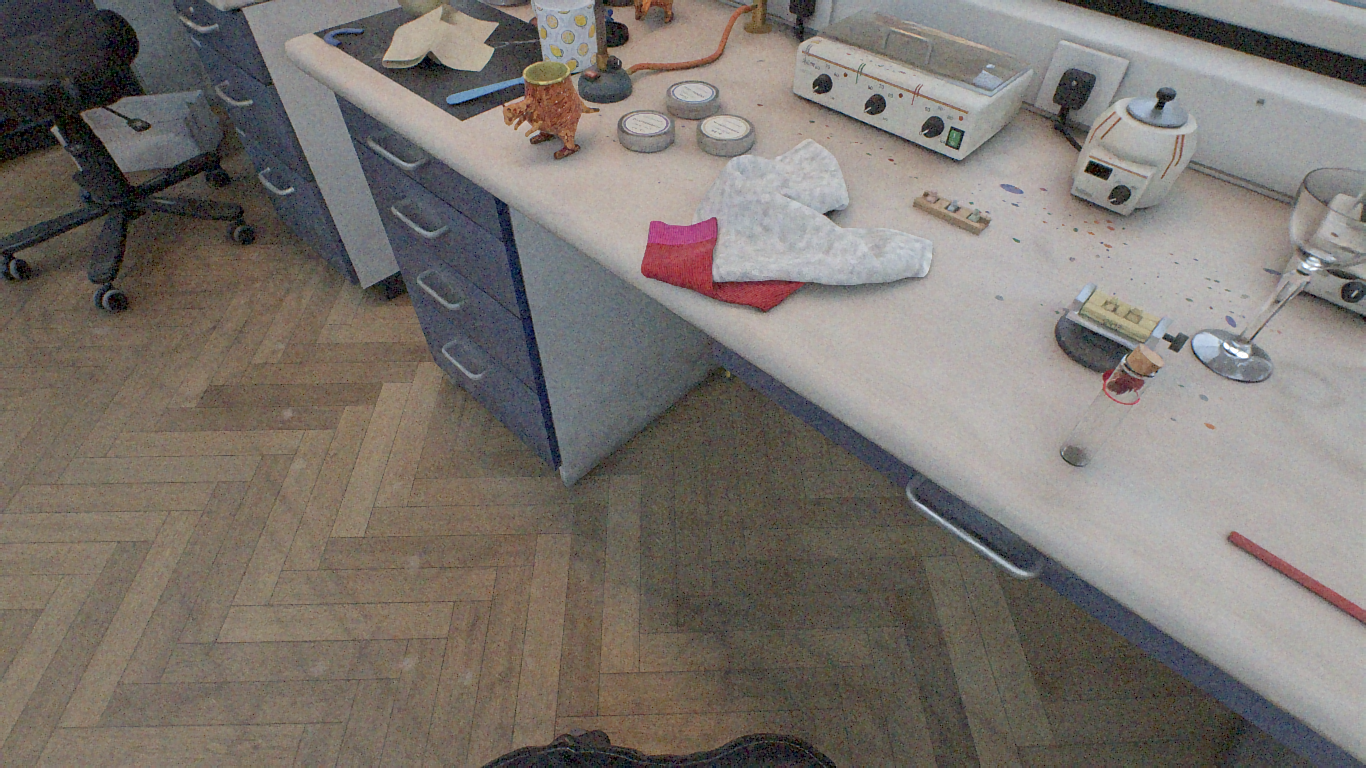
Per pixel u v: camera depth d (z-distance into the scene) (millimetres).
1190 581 454
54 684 1175
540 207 750
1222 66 756
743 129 816
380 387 1645
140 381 1648
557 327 1148
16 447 1511
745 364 714
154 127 2184
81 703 1155
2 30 2099
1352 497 500
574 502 1437
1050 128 869
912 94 791
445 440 1541
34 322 1782
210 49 1489
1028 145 839
